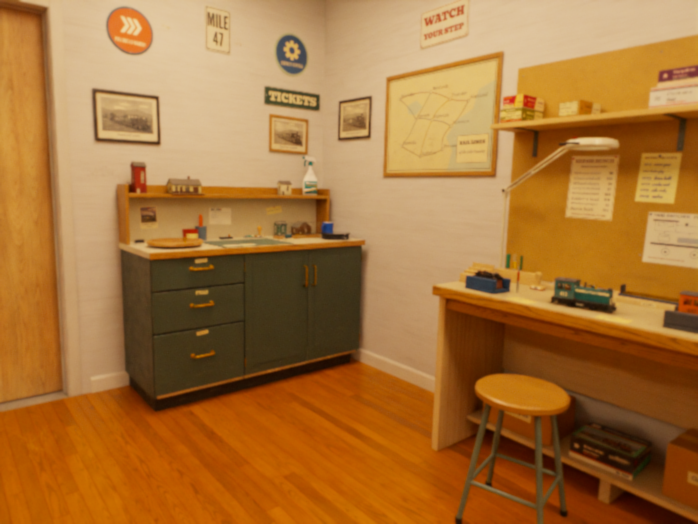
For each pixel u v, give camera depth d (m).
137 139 2.878
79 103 2.677
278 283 2.960
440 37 2.785
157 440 2.365
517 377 1.899
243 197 3.164
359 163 3.395
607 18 2.109
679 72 1.755
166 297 2.552
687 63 1.875
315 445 2.352
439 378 2.279
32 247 2.716
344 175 3.528
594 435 2.064
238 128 3.263
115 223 2.863
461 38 2.685
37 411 2.636
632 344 1.636
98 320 2.870
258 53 3.287
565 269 2.297
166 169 3.006
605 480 1.936
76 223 2.738
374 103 3.241
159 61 2.905
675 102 1.764
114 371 2.960
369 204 3.346
